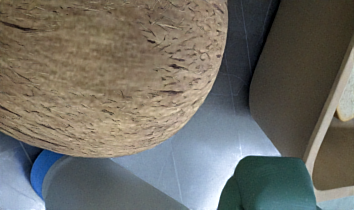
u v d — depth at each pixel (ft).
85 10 0.500
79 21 0.502
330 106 1.015
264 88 1.210
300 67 1.121
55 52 0.507
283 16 1.191
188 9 0.543
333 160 1.379
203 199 1.362
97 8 0.503
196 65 0.570
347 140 1.597
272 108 1.181
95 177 0.823
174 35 0.536
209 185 1.353
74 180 0.831
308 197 0.320
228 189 0.343
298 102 1.110
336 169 1.333
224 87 1.221
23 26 0.498
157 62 0.536
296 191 0.320
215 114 1.242
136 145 0.617
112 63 0.523
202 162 1.288
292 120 1.117
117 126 0.569
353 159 1.472
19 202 0.955
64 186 0.834
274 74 1.188
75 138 0.580
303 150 1.082
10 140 0.886
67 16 0.499
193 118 1.193
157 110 0.571
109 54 0.519
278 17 1.205
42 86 0.522
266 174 0.326
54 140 0.587
